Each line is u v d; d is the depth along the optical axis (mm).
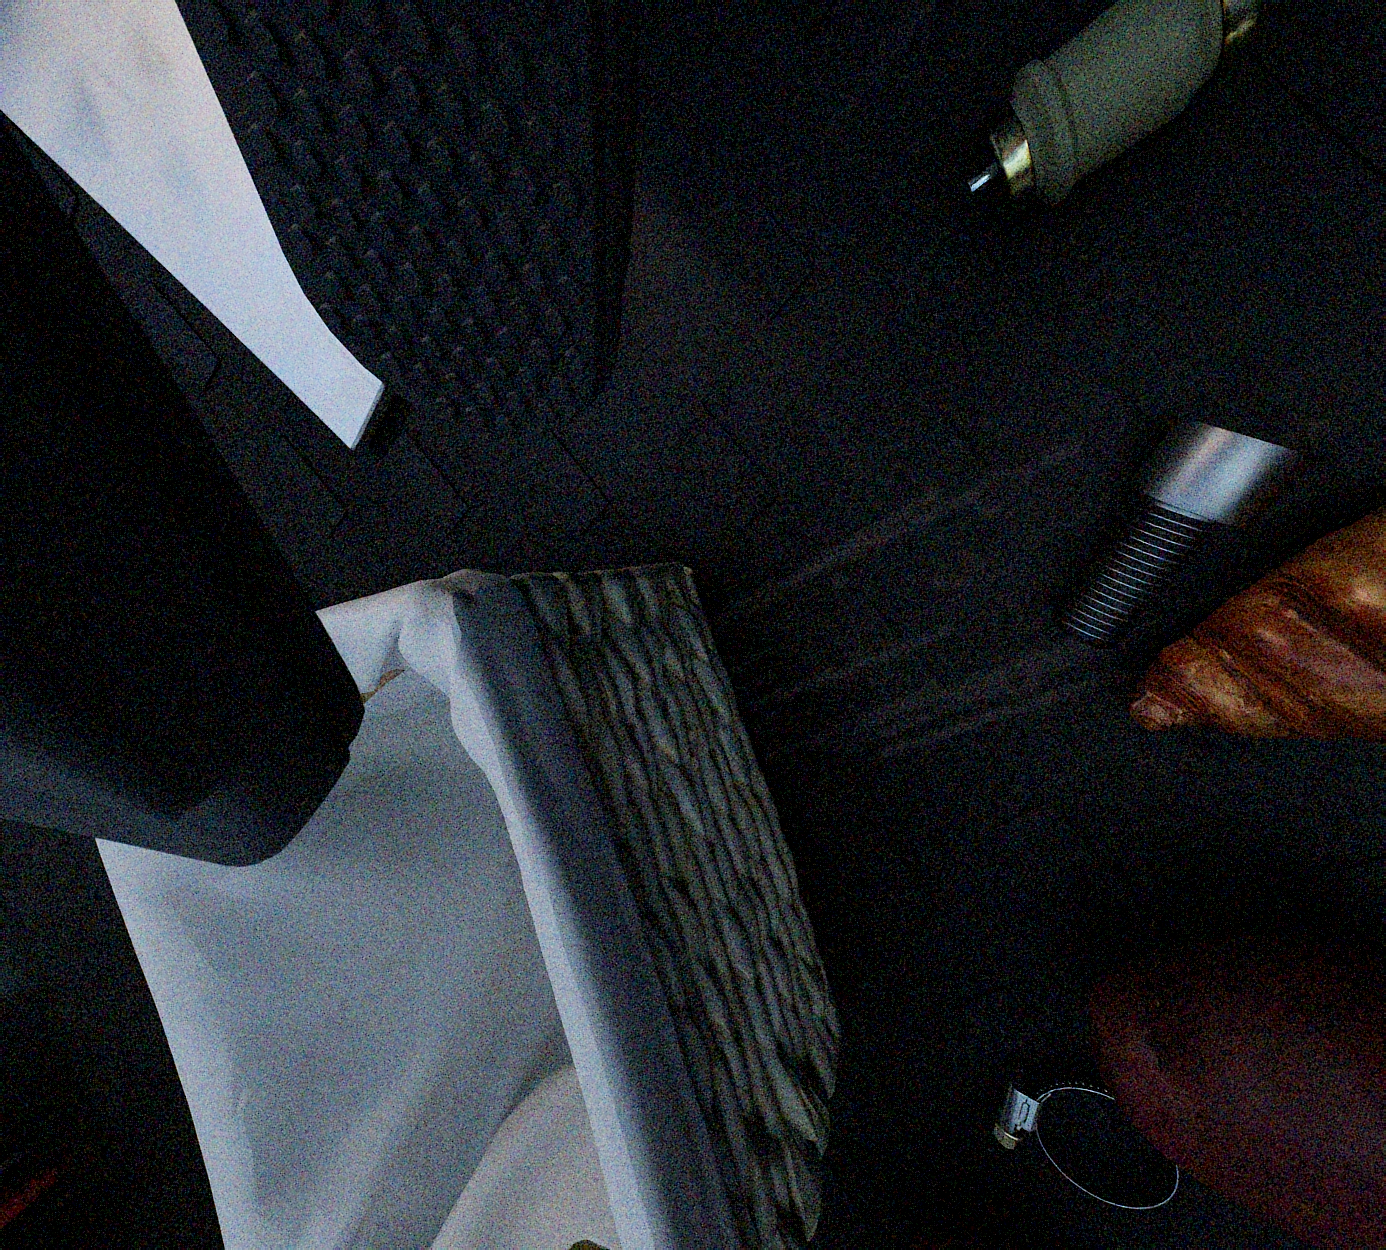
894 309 228
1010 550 229
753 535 263
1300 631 179
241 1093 217
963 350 223
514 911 291
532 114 63
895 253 226
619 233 74
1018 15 205
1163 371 204
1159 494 187
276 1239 219
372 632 150
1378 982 179
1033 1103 253
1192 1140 188
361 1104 237
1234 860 224
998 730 242
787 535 258
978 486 227
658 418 269
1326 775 211
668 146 248
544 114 63
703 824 219
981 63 209
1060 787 238
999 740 242
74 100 338
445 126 66
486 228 72
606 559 293
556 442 289
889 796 262
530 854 145
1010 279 215
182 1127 1999
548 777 152
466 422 93
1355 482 196
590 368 81
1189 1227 253
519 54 60
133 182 336
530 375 83
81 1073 2143
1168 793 226
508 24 59
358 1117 235
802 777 276
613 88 63
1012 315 216
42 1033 2184
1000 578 231
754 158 237
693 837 216
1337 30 183
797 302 240
